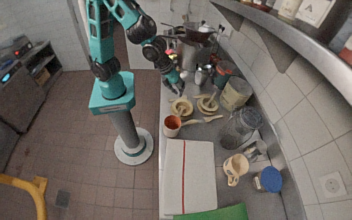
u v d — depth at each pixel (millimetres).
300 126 392
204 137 586
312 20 136
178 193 422
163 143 548
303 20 155
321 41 148
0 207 632
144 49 375
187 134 587
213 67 990
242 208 380
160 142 549
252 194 432
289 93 450
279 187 377
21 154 1079
